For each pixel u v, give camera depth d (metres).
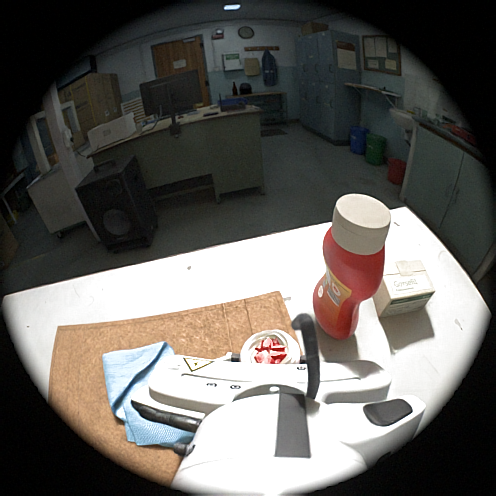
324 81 2.415
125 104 2.216
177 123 1.405
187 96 1.392
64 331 0.294
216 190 1.862
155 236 1.719
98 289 0.370
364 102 2.364
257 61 3.019
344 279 0.191
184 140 1.519
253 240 0.430
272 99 3.638
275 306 0.320
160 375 0.146
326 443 0.055
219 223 1.751
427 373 0.197
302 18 2.300
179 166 1.646
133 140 1.380
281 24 2.531
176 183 2.376
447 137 0.993
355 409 0.082
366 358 0.242
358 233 0.163
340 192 1.943
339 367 0.171
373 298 0.303
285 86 3.485
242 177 1.834
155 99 1.339
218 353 0.274
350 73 2.127
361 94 2.342
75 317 0.321
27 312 0.322
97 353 0.269
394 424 0.062
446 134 0.973
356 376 0.148
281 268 0.374
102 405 0.206
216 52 2.819
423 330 0.247
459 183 1.014
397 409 0.073
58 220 1.711
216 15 2.061
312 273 0.359
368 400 0.113
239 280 0.364
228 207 1.902
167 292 0.357
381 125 2.244
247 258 0.398
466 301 0.254
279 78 3.357
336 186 2.027
